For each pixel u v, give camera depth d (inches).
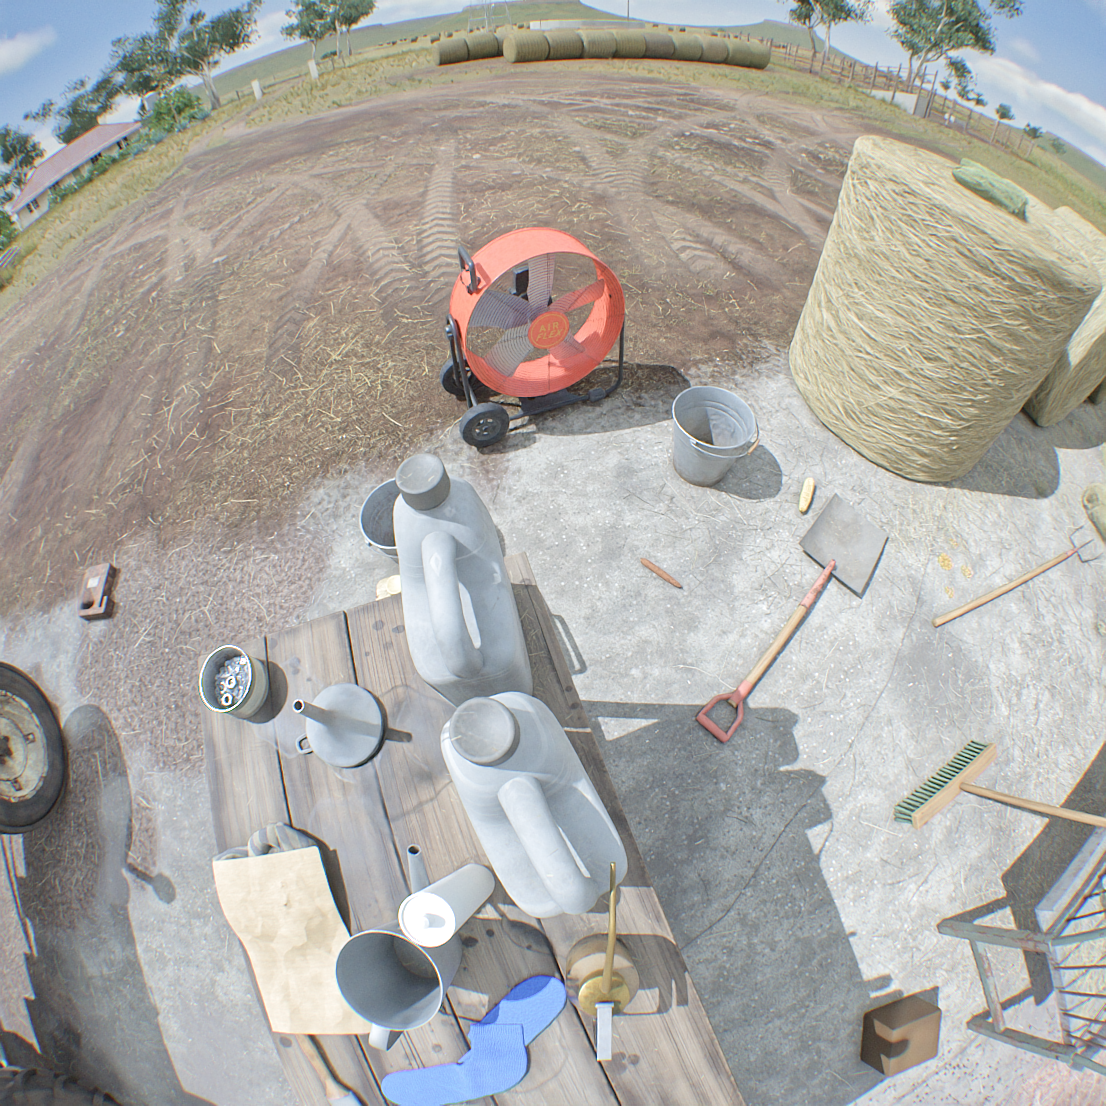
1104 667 49.15
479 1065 13.55
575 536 68.72
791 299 101.12
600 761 22.65
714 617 61.51
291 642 26.28
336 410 84.82
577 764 14.86
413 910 12.43
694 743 53.19
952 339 49.37
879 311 56.71
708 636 60.19
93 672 57.31
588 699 56.75
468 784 12.93
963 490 70.73
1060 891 21.35
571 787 14.26
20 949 26.53
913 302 50.80
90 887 38.00
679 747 53.07
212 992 33.69
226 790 21.35
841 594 62.03
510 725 12.11
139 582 66.45
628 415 80.66
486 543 18.52
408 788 22.04
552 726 14.57
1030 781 43.15
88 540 72.02
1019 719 48.48
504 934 18.07
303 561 67.97
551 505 71.60
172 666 58.73
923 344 53.42
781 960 37.83
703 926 41.44
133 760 50.35
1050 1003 21.85
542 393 77.26
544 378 74.73
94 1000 26.94
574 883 11.17
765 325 94.62
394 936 17.67
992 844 39.87
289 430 82.93
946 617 57.40
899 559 64.21
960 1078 20.49
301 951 16.48
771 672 57.09
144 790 48.20
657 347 90.17
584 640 60.74
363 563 67.57
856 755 50.22
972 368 50.20
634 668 58.53
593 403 82.22
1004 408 53.55
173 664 58.91
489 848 13.52
